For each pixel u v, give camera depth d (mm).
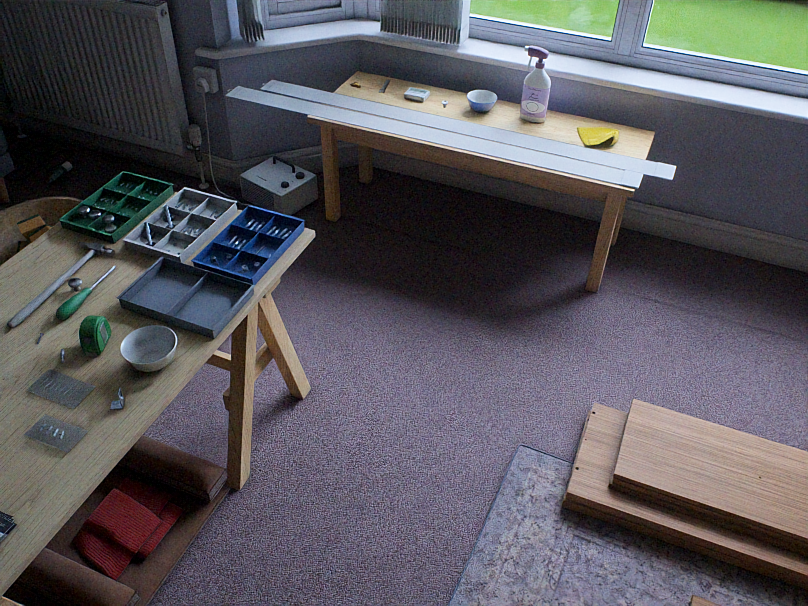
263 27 2782
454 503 2032
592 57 2774
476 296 2672
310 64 2969
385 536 1954
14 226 2746
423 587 1851
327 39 2895
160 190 1997
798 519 1884
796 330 2563
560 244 2909
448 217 3034
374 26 2977
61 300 1667
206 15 2722
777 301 2675
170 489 2012
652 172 2439
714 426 2113
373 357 2439
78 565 1751
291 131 3123
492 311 2614
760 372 2413
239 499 2032
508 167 2486
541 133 2624
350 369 2398
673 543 1931
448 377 2378
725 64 2615
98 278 1725
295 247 1823
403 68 2980
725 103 2534
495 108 2759
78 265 1739
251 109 2996
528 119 2681
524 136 2604
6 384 1479
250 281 1702
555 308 2630
